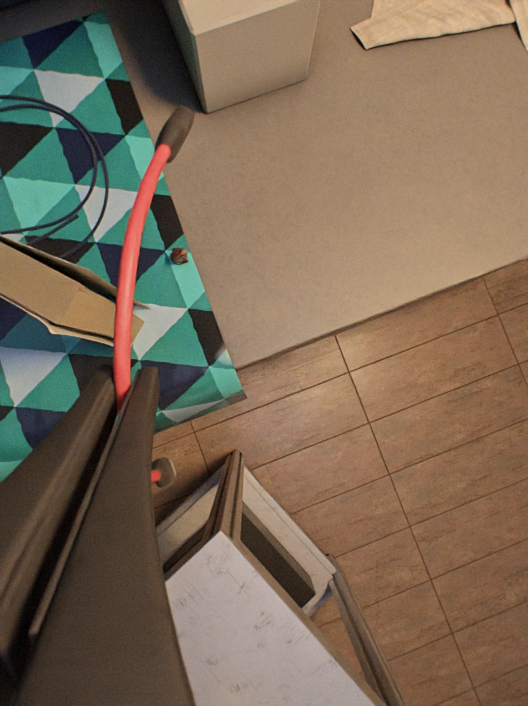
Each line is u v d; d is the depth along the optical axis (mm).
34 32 485
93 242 473
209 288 476
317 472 1360
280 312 477
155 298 472
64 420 89
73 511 81
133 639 55
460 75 502
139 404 96
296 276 480
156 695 50
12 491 73
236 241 480
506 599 1359
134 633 56
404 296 484
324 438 1367
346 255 484
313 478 1358
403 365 1391
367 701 597
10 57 482
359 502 1359
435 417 1385
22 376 460
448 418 1386
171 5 426
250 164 486
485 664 1344
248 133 488
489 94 502
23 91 480
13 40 483
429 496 1369
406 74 499
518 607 1359
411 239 488
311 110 492
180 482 1341
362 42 493
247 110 490
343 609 1038
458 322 1407
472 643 1347
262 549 1095
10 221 471
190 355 464
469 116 499
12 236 470
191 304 473
